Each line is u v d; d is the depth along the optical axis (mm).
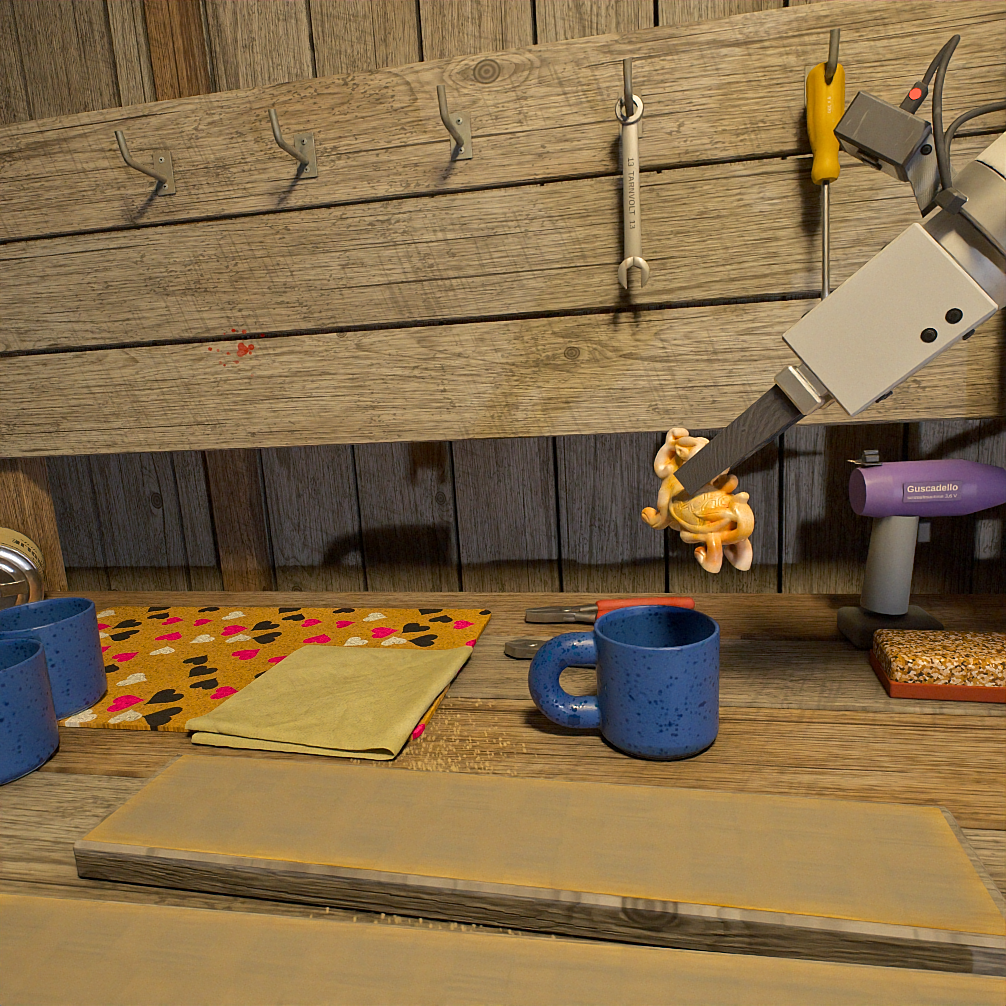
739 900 324
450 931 317
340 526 1108
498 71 725
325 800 419
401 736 508
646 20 896
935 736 489
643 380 756
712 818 381
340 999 286
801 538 980
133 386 872
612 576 1041
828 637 663
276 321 822
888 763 461
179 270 832
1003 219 343
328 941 315
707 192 711
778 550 1020
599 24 906
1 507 968
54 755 536
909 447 932
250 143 788
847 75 668
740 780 453
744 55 681
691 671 464
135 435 884
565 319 759
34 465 972
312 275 803
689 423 756
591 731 523
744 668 610
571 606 751
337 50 973
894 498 604
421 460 1062
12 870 411
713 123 697
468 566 1080
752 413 428
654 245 730
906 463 615
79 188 836
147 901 380
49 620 632
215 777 450
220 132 792
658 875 342
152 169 791
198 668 669
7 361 898
